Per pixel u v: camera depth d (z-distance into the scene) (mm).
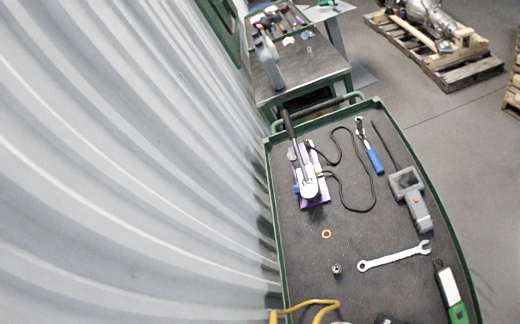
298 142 890
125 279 250
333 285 535
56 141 220
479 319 271
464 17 2022
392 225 558
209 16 972
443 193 1221
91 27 319
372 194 636
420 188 551
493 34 1635
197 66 738
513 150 1031
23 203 154
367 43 2507
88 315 173
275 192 801
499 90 1315
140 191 339
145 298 259
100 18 338
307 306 528
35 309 119
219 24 1102
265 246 762
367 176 682
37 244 157
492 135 1195
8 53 157
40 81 209
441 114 1542
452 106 1519
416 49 2061
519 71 1136
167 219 380
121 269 252
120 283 239
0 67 143
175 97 555
